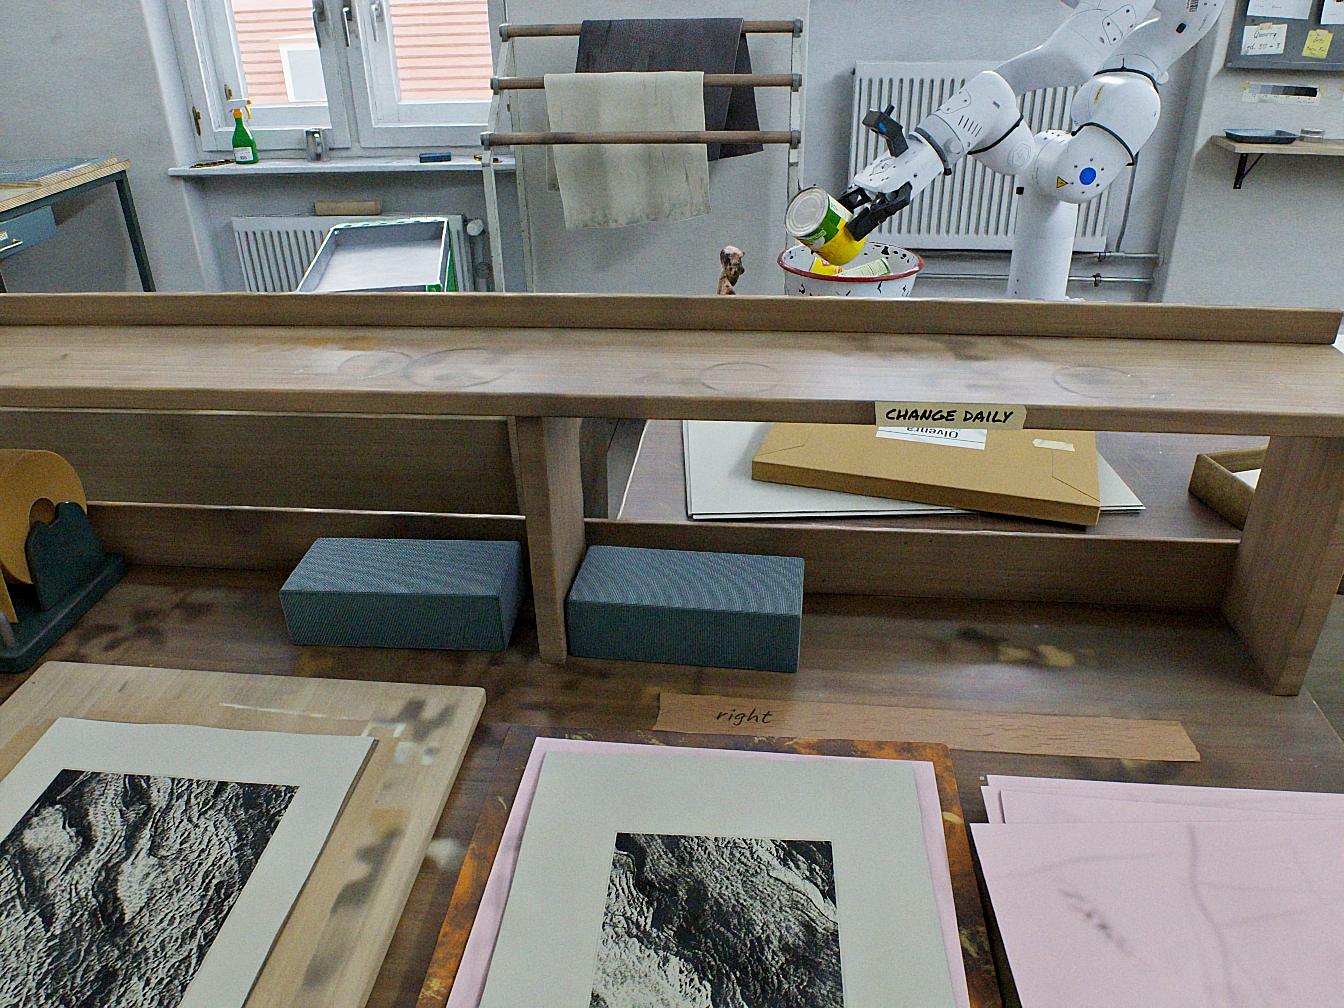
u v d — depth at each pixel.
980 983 0.592
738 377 0.772
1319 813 0.680
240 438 1.311
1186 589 0.943
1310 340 0.818
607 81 2.967
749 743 0.782
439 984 0.599
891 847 0.681
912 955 0.605
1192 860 0.644
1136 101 1.422
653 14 3.182
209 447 1.326
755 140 2.863
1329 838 0.655
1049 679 0.865
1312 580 0.781
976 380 0.758
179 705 0.837
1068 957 0.584
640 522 0.970
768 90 3.261
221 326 0.912
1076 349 0.814
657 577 0.908
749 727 0.820
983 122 1.385
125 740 0.796
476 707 0.830
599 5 3.185
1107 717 0.820
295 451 1.316
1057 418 0.718
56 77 3.460
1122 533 1.079
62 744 0.791
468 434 1.270
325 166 3.494
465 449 1.287
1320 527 0.772
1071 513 1.079
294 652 0.920
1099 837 0.664
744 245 3.519
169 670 0.879
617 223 3.151
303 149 3.647
